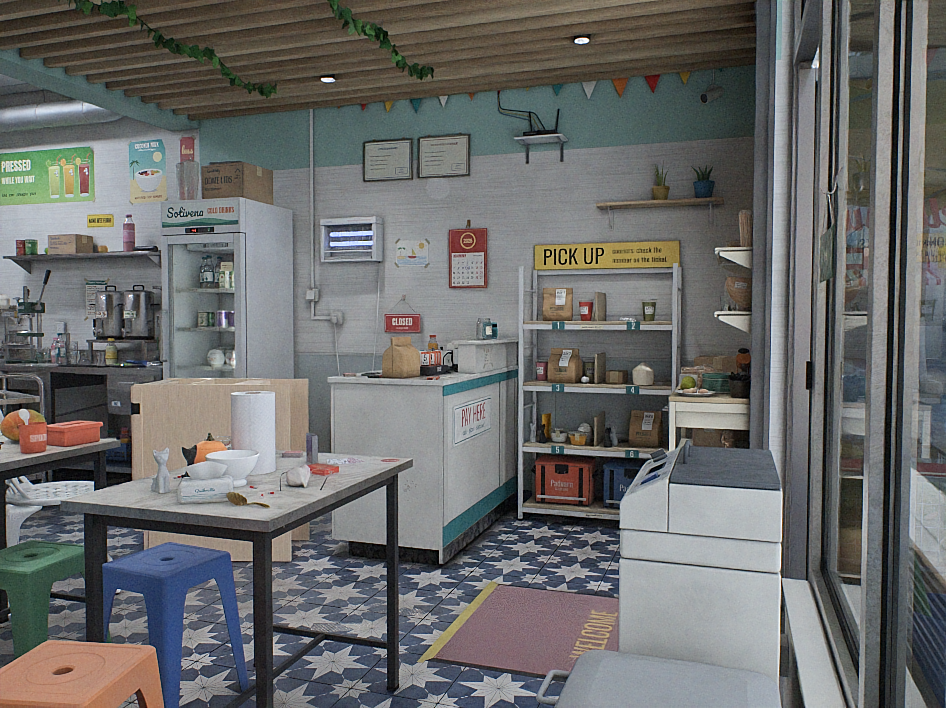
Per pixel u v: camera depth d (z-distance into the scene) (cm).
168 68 437.6
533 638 281.5
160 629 216.5
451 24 367.7
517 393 484.4
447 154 492.9
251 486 200.3
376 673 254.5
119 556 379.7
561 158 469.4
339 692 241.4
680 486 156.2
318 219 525.6
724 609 154.3
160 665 215.8
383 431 369.7
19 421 272.2
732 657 154.2
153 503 183.9
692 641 156.6
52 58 426.1
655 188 440.3
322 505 190.3
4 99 612.6
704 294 446.0
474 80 457.3
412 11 356.2
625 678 136.8
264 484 205.3
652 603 158.9
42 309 575.5
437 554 367.1
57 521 445.3
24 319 614.8
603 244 459.4
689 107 444.7
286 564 367.7
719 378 345.7
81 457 269.6
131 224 561.3
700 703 127.9
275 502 185.1
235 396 217.9
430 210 498.9
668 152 449.4
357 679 250.2
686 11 360.2
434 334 501.4
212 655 267.9
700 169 431.7
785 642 199.1
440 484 361.1
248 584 339.8
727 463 171.3
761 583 151.8
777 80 307.5
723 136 439.3
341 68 435.5
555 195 472.0
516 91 477.4
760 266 319.0
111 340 544.1
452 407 372.4
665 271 449.6
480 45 396.3
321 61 422.9
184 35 382.4
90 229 589.7
